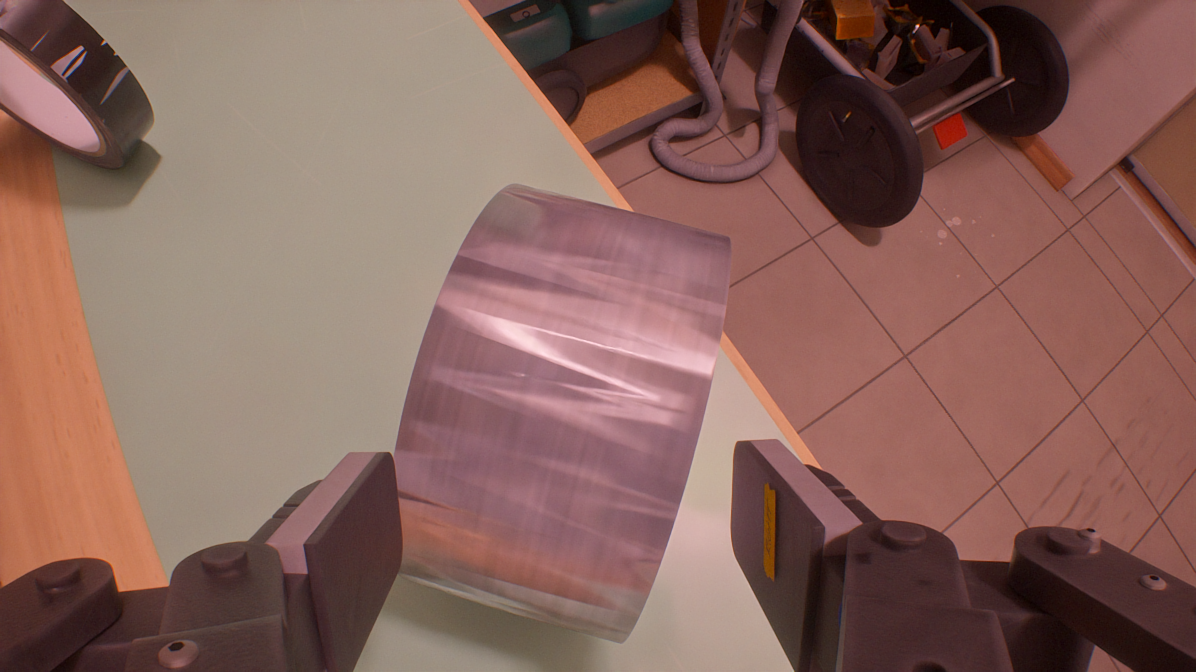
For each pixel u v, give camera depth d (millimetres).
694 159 1338
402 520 126
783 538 85
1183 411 1161
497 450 119
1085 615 52
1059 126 1280
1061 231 1314
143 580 201
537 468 118
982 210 1322
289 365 231
